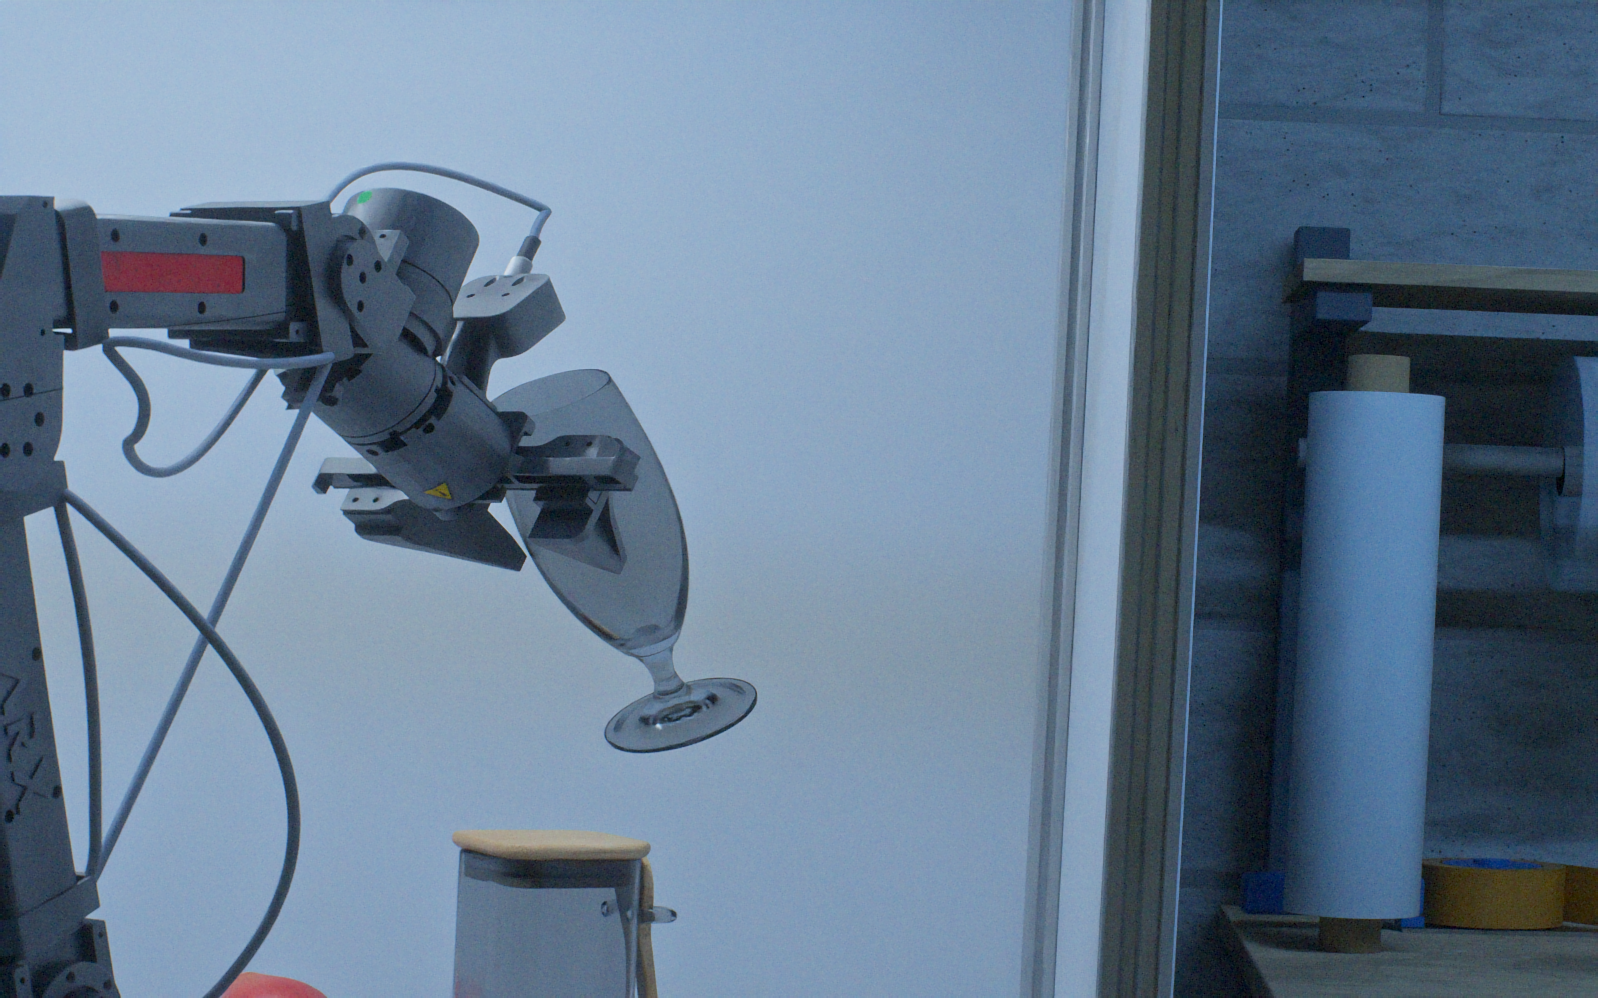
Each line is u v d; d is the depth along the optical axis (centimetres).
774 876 202.9
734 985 202.3
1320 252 255.9
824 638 204.0
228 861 202.3
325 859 202.4
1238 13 262.6
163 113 205.5
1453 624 259.1
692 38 206.5
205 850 202.3
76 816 202.3
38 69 205.6
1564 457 243.5
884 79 206.5
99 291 121.8
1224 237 261.3
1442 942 234.2
